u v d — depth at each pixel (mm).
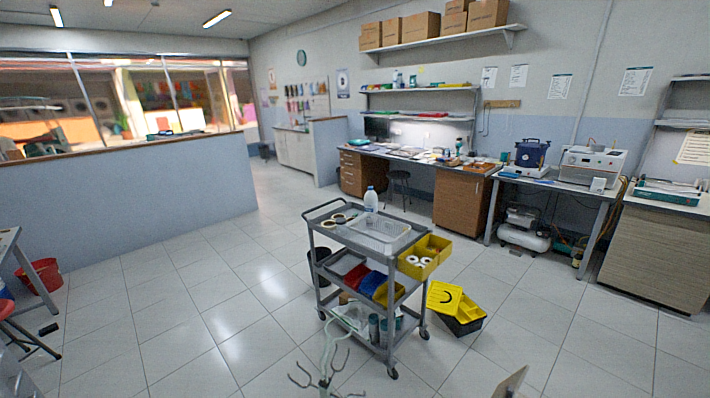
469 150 3138
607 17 2143
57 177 2522
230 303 2235
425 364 1670
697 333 1773
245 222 3609
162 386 1623
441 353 1732
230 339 1909
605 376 1551
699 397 1429
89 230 2774
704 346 1688
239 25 5034
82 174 2631
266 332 1949
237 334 1945
